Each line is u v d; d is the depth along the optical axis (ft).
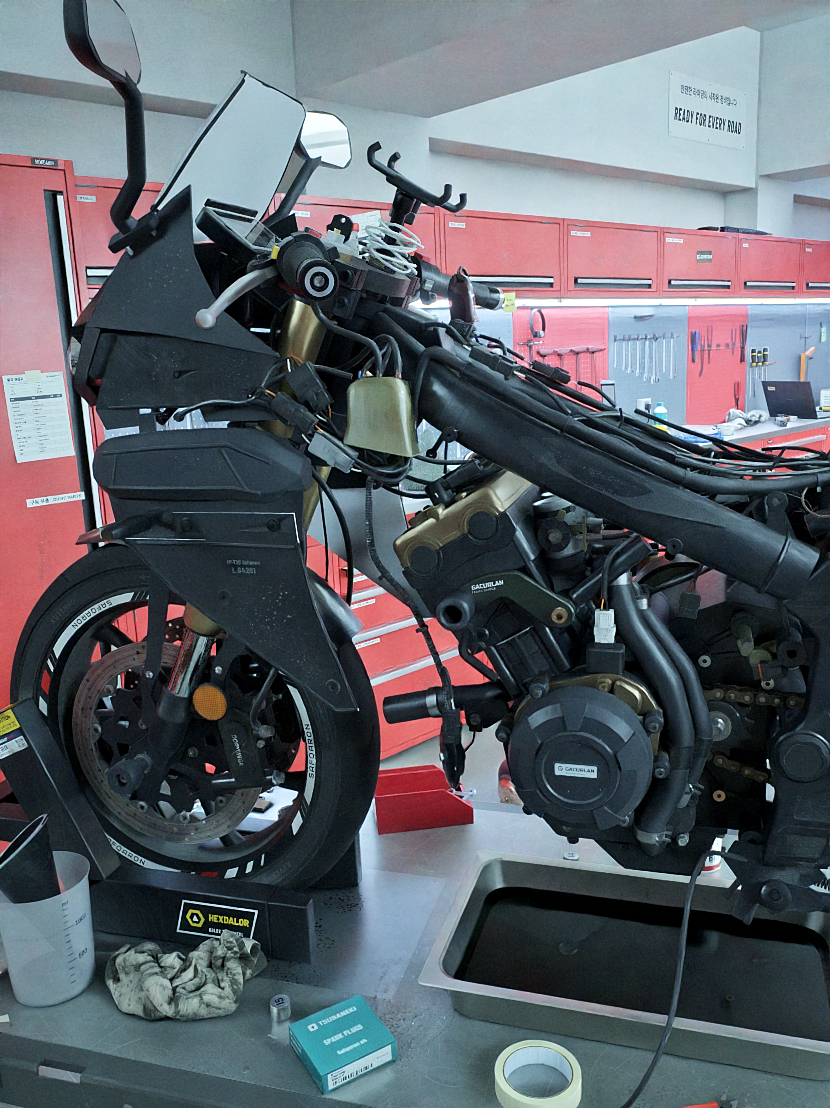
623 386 16.379
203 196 4.103
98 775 4.559
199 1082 3.652
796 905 3.335
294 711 4.545
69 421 8.172
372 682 10.932
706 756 3.363
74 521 8.321
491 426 3.337
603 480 3.214
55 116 9.272
